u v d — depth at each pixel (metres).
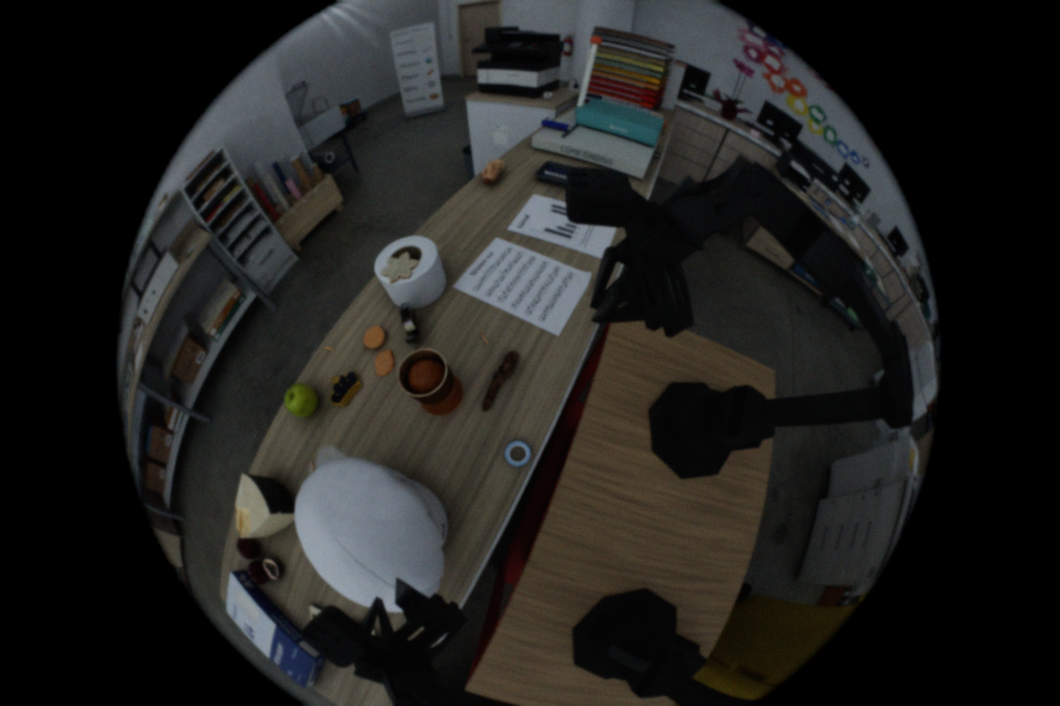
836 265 0.121
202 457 1.206
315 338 1.630
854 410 0.215
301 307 1.733
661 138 1.172
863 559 0.500
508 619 0.384
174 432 1.040
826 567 0.790
